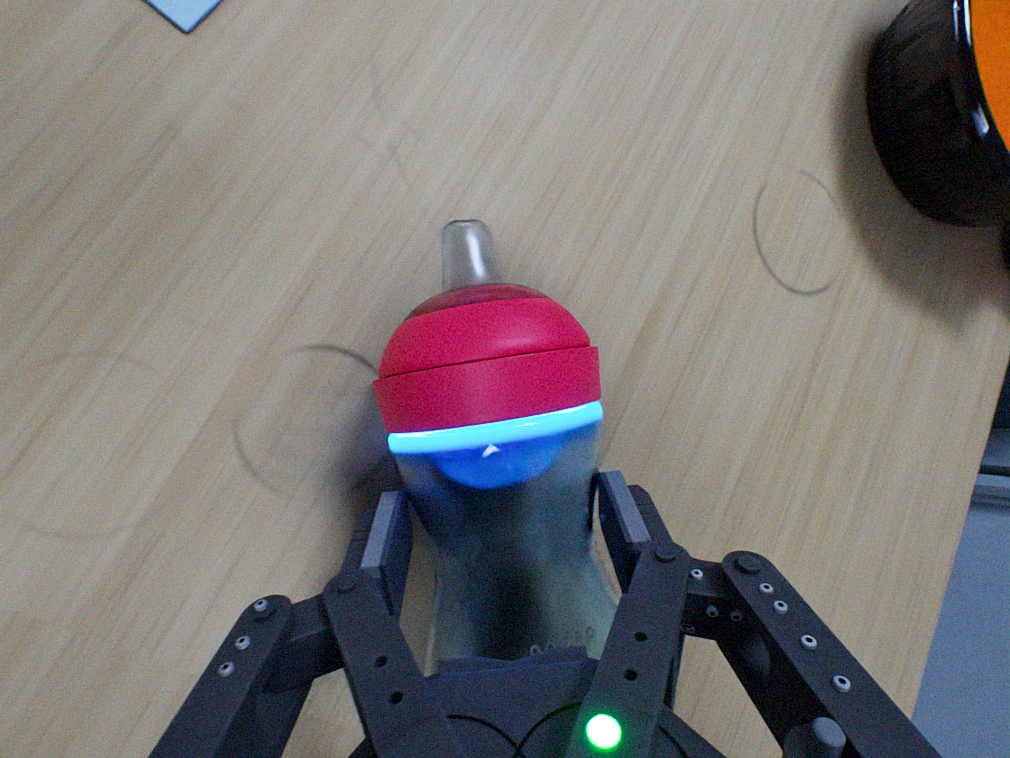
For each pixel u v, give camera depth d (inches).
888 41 11.78
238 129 7.38
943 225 13.19
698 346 10.14
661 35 10.25
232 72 7.40
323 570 7.46
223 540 7.02
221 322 7.17
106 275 6.72
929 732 48.12
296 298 7.53
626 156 9.78
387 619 4.47
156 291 6.91
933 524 12.38
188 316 7.03
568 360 5.83
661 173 10.05
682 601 4.61
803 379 11.11
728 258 10.54
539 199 9.06
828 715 3.64
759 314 10.76
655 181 9.99
